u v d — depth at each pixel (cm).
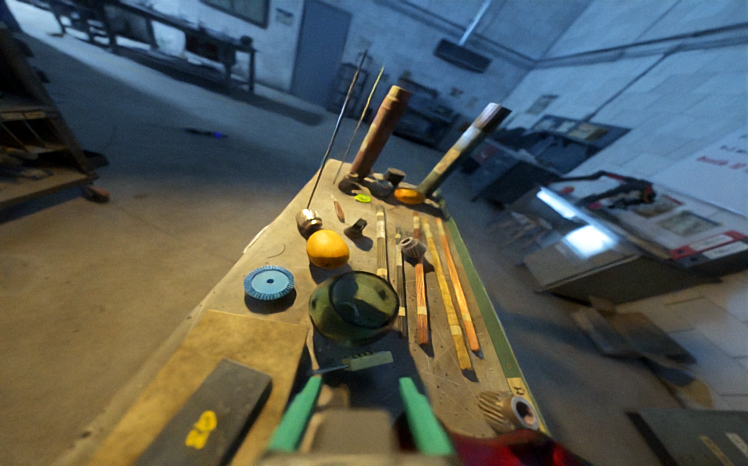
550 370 121.7
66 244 94.1
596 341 150.2
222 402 17.2
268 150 239.6
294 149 266.3
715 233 149.6
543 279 174.3
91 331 74.1
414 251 44.0
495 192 312.6
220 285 28.9
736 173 152.5
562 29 413.1
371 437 9.0
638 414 111.0
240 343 21.5
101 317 77.9
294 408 15.2
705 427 90.7
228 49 325.4
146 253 102.1
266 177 192.1
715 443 87.4
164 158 166.8
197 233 120.5
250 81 416.7
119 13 456.5
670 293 155.4
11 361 63.3
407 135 601.8
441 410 25.3
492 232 254.0
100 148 152.4
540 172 281.1
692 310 143.9
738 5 194.9
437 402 25.9
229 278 30.1
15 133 83.6
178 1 446.7
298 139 300.8
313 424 20.9
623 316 159.8
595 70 306.8
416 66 482.4
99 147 152.9
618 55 279.5
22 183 90.7
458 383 28.5
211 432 15.8
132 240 105.1
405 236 53.4
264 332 23.0
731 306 131.9
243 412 17.1
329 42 468.5
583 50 346.5
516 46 438.6
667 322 150.8
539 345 134.2
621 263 137.3
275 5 434.3
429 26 431.5
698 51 206.5
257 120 310.7
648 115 220.2
